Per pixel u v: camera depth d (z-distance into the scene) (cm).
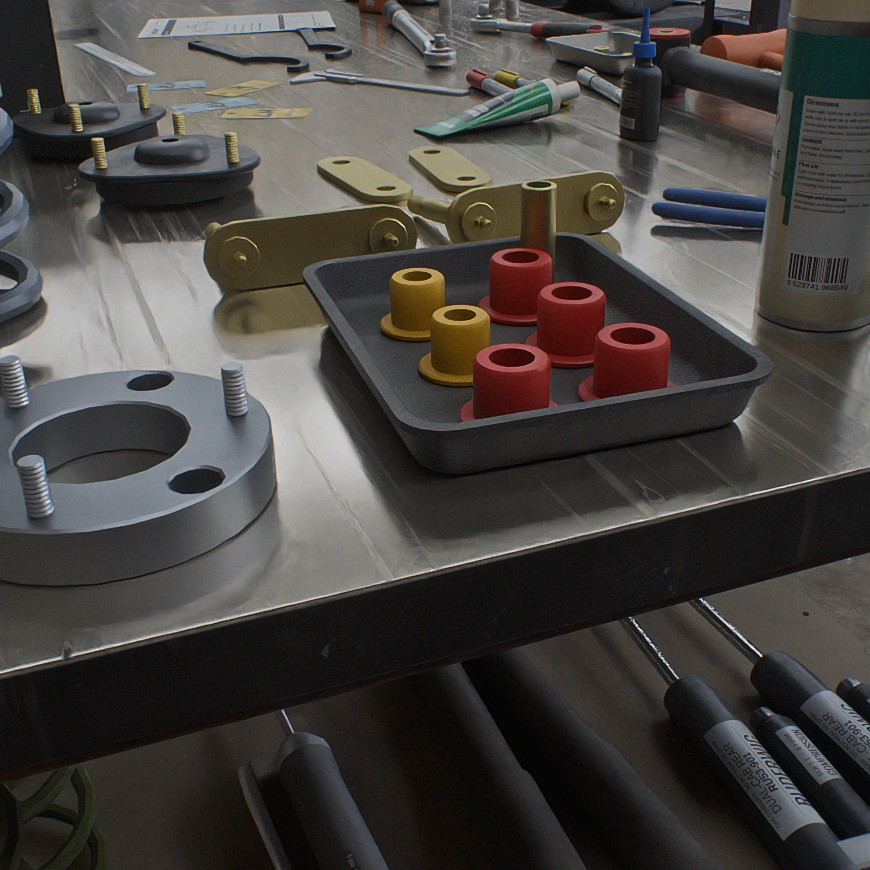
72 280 71.3
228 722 42.3
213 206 85.5
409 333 60.1
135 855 111.5
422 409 52.8
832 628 141.1
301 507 46.0
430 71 135.3
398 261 65.1
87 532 40.2
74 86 132.0
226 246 67.1
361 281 64.7
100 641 38.4
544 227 63.8
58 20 186.8
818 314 60.6
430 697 124.6
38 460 40.2
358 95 123.0
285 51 151.5
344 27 170.9
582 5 795.2
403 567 42.0
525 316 61.9
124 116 101.9
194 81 132.7
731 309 64.3
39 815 113.9
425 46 141.7
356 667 42.3
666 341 51.4
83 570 41.0
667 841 102.7
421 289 59.3
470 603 42.9
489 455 47.2
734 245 74.5
